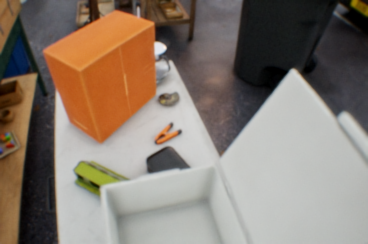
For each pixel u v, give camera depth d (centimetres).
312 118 44.8
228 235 66.8
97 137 94.9
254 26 201.0
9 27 140.1
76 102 86.6
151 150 96.8
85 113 87.7
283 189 48.9
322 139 42.6
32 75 199.3
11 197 128.8
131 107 104.1
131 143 98.5
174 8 286.1
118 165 91.8
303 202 44.5
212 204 77.6
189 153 96.6
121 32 86.0
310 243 41.9
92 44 80.6
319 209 41.4
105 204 60.1
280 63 205.6
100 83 81.8
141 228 76.5
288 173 48.3
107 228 56.2
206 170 69.6
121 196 68.5
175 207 81.6
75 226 75.9
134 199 71.6
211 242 74.5
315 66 243.6
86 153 94.5
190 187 74.7
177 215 79.8
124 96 96.5
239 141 62.1
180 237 75.2
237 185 61.0
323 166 41.9
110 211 66.2
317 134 43.6
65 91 86.5
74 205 80.6
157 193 72.3
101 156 93.9
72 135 99.8
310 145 44.7
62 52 77.4
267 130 54.4
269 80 236.6
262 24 195.1
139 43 89.5
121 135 100.9
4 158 145.1
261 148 55.5
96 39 82.7
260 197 54.0
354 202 36.1
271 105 54.1
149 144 98.6
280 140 51.0
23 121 165.8
